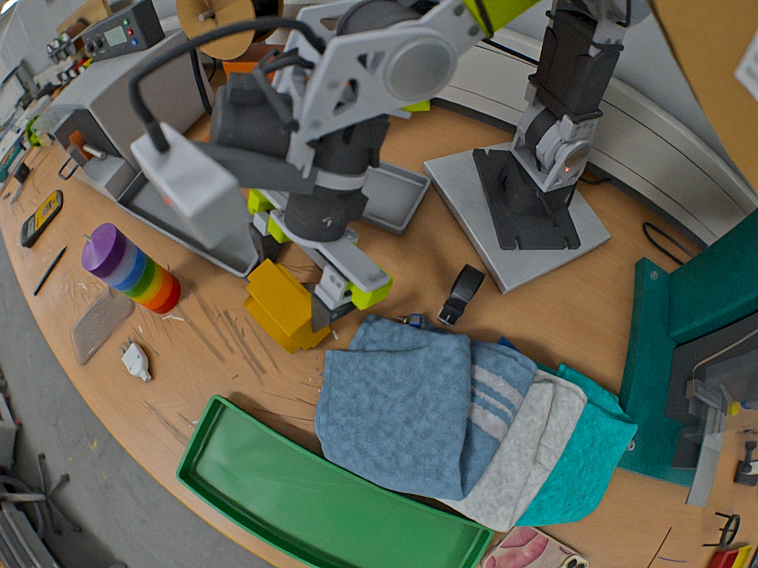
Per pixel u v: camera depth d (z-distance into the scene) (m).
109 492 0.880
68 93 0.307
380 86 0.141
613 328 0.364
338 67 0.122
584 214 0.412
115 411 0.305
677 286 0.338
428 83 0.148
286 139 0.166
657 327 0.338
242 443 0.304
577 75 0.192
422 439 0.248
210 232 0.116
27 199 0.475
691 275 0.308
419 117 0.505
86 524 0.767
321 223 0.232
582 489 0.244
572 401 0.248
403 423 0.270
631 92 0.291
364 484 0.275
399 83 0.142
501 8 0.115
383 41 0.116
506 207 0.398
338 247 0.248
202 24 0.278
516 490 0.220
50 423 0.952
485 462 0.233
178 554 0.818
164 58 0.080
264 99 0.152
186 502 0.271
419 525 0.275
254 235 0.289
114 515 0.835
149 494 0.916
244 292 0.375
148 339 0.346
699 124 0.263
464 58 0.376
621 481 0.283
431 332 0.325
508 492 0.222
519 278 0.368
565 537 0.261
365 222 0.415
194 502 0.273
